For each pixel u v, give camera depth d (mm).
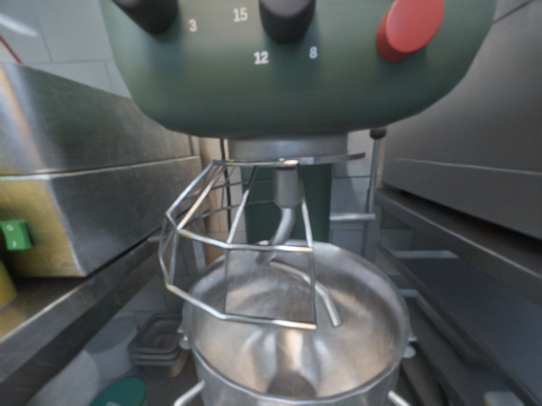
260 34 118
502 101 299
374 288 363
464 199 358
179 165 518
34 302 254
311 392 424
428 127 440
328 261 456
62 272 270
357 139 674
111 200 312
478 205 334
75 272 268
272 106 141
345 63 123
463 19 114
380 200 612
